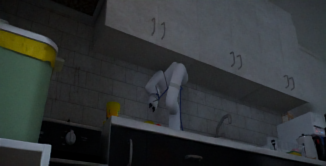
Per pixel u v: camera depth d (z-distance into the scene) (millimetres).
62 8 1900
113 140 1264
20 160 640
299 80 2777
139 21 1882
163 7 2047
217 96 2529
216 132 2234
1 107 584
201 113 2361
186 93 2338
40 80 642
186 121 2248
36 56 646
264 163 1764
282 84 2591
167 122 2144
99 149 1256
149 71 2198
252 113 2723
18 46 631
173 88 1848
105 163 1226
